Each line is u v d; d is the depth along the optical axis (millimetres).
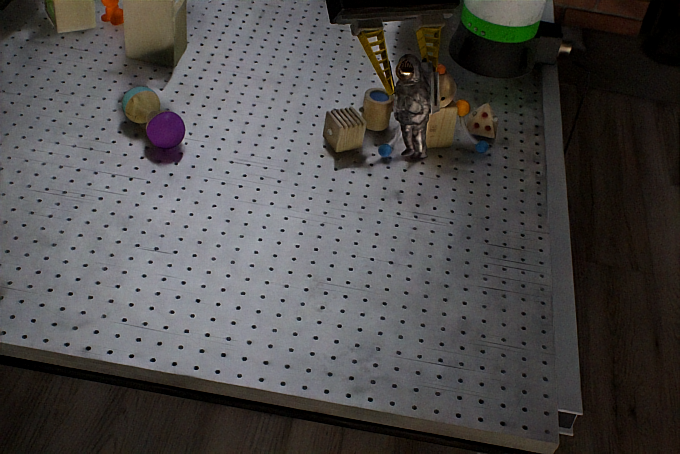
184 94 1423
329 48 1575
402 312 1117
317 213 1241
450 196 1300
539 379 1060
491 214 1279
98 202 1211
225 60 1510
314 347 1060
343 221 1234
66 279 1099
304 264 1163
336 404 1004
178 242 1169
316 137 1374
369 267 1172
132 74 1449
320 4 1692
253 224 1210
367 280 1153
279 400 1015
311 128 1390
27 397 1949
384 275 1163
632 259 2501
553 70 1606
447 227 1248
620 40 3443
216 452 1896
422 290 1150
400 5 870
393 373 1043
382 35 871
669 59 3338
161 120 1275
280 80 1482
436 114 1342
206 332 1060
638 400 2123
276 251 1176
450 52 1597
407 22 1675
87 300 1078
